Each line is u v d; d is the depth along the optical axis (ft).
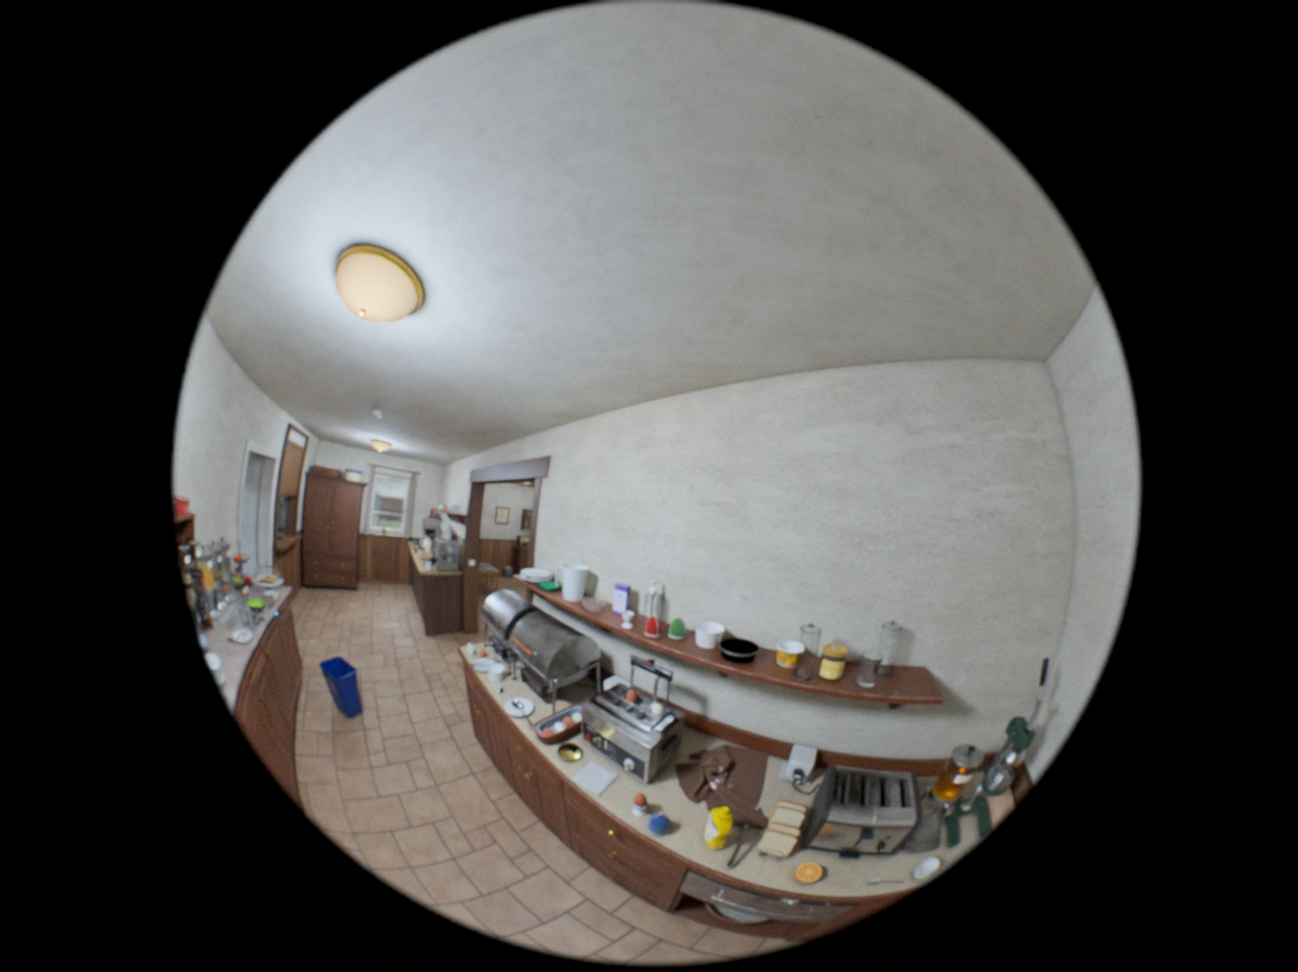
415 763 2.465
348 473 9.112
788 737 2.367
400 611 8.933
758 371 3.339
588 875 1.335
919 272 1.193
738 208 1.225
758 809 1.504
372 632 6.368
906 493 2.254
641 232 1.511
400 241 1.132
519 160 0.831
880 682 1.702
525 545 20.925
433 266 1.530
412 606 9.912
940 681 1.524
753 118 0.578
